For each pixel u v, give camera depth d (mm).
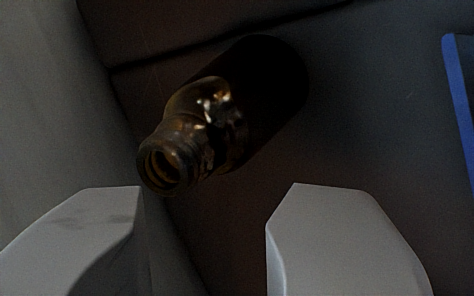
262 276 369
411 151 318
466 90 291
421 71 305
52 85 348
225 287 379
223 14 328
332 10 311
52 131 345
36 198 334
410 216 329
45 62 347
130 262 195
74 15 362
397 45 305
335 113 325
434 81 304
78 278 175
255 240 363
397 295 167
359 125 323
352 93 319
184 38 339
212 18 330
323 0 310
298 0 313
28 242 189
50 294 170
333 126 327
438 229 326
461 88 292
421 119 312
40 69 345
